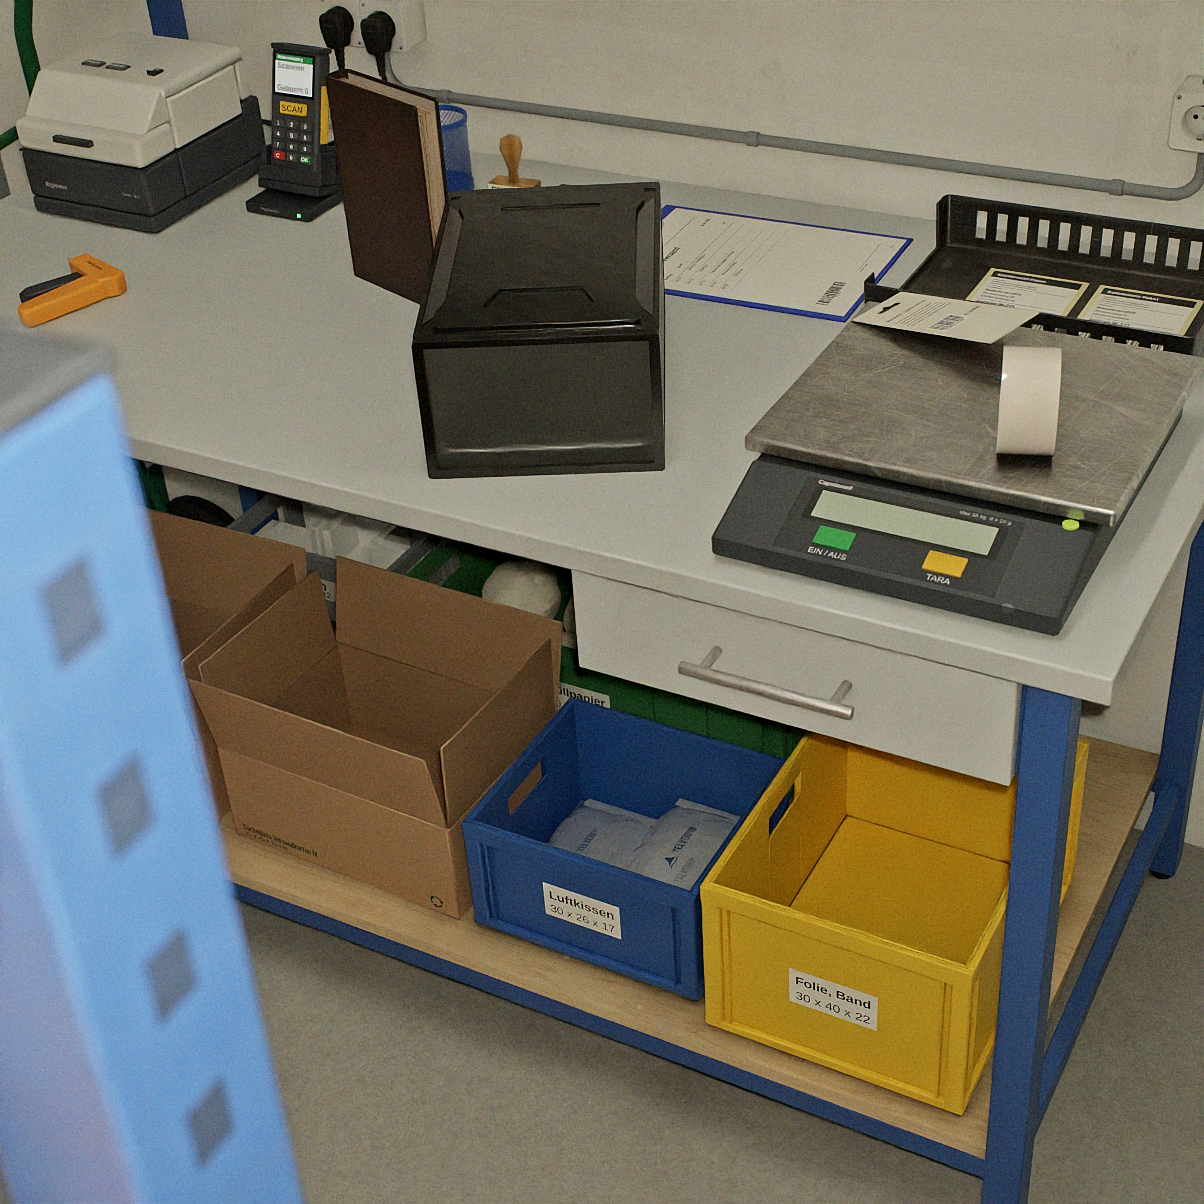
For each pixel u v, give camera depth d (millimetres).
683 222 2265
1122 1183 2119
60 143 2323
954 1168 2148
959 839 2286
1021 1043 1816
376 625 2453
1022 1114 1870
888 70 2175
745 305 2072
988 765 1635
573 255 1851
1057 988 2113
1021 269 2101
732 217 2268
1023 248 2122
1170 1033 2293
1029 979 1765
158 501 3059
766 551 1620
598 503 1752
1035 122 2123
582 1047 2328
